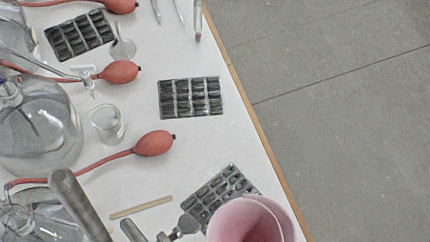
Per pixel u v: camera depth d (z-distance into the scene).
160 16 1.204
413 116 2.019
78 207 0.280
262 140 1.084
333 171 1.923
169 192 1.035
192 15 1.207
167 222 1.011
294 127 1.991
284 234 0.660
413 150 1.962
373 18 2.199
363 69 2.099
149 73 1.143
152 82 1.134
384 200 1.882
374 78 2.083
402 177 1.919
